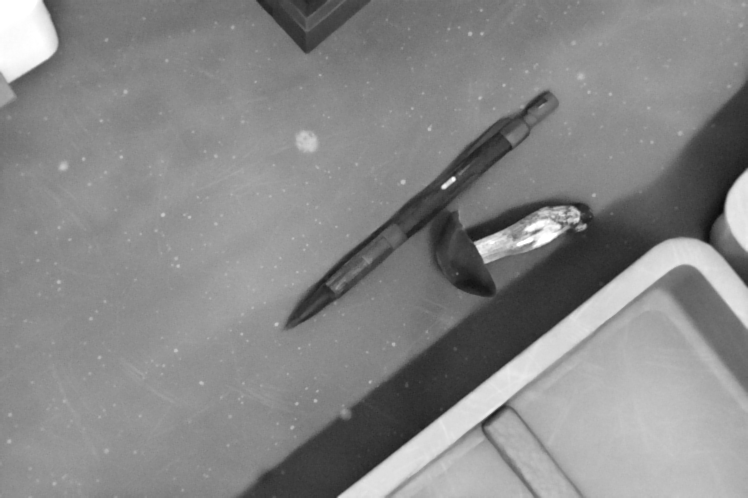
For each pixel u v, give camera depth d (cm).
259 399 60.4
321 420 60.4
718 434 60.5
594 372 60.8
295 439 60.2
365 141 62.8
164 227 61.7
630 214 62.6
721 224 60.1
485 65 63.6
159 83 62.9
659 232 62.5
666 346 61.1
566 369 60.7
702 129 63.5
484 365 61.1
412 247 61.9
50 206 61.7
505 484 59.8
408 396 60.7
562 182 62.7
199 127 62.6
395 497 59.3
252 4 63.8
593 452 60.2
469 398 55.3
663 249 56.7
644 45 64.1
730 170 63.2
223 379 60.6
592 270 62.1
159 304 61.0
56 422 59.9
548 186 62.7
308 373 60.7
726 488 60.1
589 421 60.4
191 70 63.1
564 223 60.9
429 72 63.5
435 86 63.4
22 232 61.4
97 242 61.5
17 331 60.6
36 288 61.0
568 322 56.0
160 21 63.4
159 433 60.0
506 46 63.8
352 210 62.1
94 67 62.9
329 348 61.0
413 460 54.7
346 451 60.2
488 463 59.9
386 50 63.6
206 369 60.6
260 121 62.7
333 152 62.6
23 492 59.3
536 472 58.7
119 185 62.0
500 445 59.0
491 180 62.6
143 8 63.5
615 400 60.6
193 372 60.6
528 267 62.0
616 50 64.0
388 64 63.5
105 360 60.5
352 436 60.3
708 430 60.5
